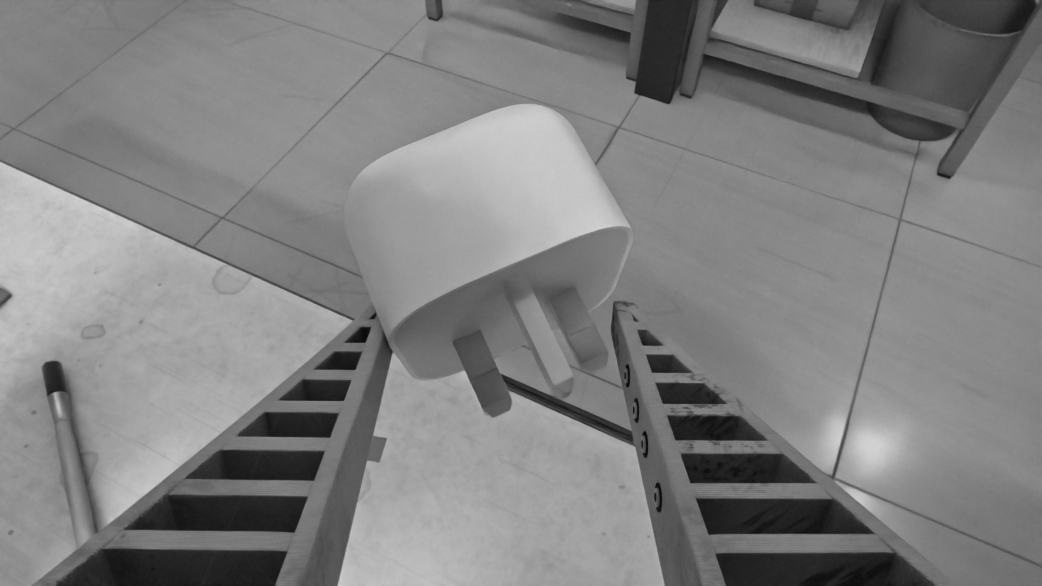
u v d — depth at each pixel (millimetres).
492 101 1642
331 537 95
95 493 315
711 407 115
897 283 1338
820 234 1408
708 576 82
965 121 1393
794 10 1551
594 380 1218
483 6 1864
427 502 313
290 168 1517
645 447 113
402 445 329
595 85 1675
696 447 105
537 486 317
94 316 371
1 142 1569
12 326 367
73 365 354
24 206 416
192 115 1618
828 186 1485
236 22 1827
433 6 1789
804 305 1308
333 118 1610
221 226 1422
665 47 1529
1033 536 1061
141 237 402
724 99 1646
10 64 1732
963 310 1302
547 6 1641
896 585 87
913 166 1521
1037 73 1707
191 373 351
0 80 1696
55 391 335
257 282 383
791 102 1640
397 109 1627
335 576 97
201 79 1693
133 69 1717
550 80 1686
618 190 1478
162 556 86
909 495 1100
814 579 89
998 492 1101
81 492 308
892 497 1098
